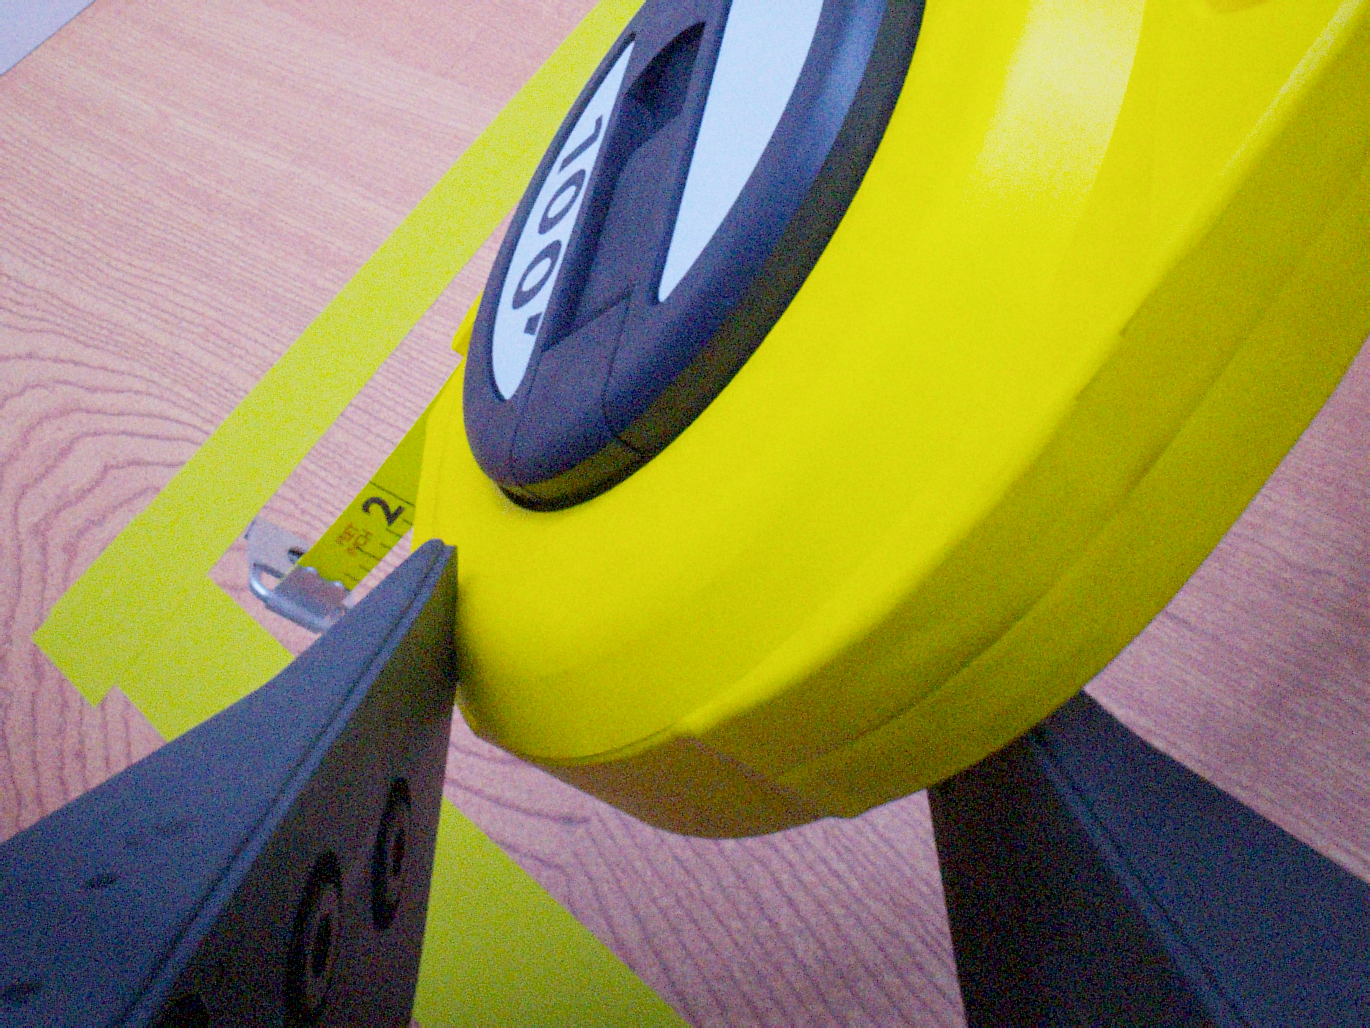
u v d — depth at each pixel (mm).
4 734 372
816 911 286
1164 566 61
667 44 121
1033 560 61
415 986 83
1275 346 59
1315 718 289
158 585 396
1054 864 63
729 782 74
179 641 380
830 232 79
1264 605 309
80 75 635
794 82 89
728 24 110
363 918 72
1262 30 62
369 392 433
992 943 73
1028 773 67
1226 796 61
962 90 75
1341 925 51
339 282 477
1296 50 59
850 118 81
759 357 78
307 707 71
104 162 574
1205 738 291
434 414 152
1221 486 60
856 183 80
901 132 78
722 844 301
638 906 296
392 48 582
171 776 63
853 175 80
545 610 85
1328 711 289
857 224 77
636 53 129
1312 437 337
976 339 65
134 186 555
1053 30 72
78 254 530
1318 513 322
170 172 556
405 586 90
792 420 71
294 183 528
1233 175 58
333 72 580
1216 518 61
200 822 59
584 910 298
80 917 52
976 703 64
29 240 545
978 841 76
